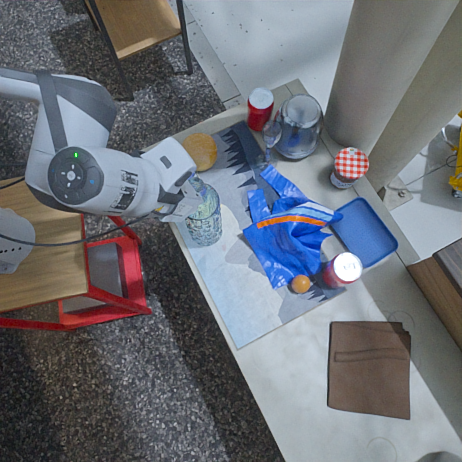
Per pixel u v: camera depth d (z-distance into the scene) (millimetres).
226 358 1771
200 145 1015
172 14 1946
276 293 954
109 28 1928
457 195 1922
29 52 2287
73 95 490
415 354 907
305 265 937
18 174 2060
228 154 1067
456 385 886
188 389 1734
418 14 600
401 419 868
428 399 879
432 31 646
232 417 1696
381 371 890
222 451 1657
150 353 1779
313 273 944
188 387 1736
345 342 909
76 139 503
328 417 872
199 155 1009
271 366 905
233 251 987
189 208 666
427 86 1102
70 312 1618
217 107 2155
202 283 965
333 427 866
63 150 448
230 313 942
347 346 907
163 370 1756
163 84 2204
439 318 931
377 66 732
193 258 983
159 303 1844
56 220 1063
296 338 923
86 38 2311
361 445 854
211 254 985
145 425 1691
